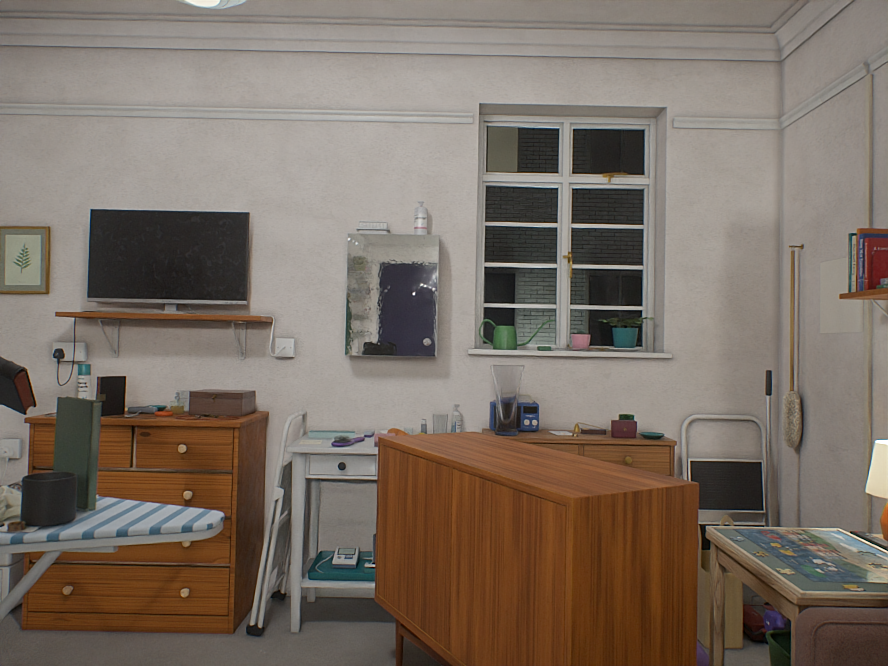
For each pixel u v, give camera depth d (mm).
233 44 3268
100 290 3082
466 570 1959
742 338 3244
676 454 3229
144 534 1202
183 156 3266
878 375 2498
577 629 1569
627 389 3237
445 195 3261
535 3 3008
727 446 3230
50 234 3255
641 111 3344
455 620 2004
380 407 3234
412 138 3269
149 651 2599
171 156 3266
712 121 3255
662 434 2983
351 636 2767
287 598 3161
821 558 1927
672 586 1722
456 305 3247
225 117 3263
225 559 2770
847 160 2721
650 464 2909
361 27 3225
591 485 1716
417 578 2219
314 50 3268
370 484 3224
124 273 3085
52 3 3097
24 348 3240
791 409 3004
